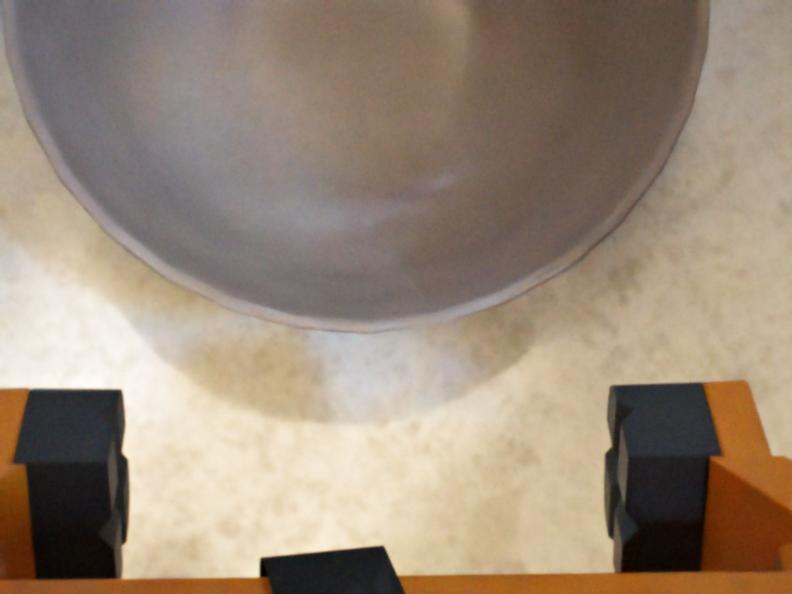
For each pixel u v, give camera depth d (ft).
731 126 1.185
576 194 1.058
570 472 1.148
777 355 1.164
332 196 1.138
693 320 1.165
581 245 1.001
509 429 1.151
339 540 1.136
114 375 1.146
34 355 1.146
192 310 1.154
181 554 1.131
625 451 0.743
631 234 1.172
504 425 1.151
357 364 1.153
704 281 1.170
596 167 1.062
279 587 0.613
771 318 1.168
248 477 1.140
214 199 1.120
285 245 1.115
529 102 1.143
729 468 0.727
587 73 1.116
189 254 1.029
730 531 0.734
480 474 1.146
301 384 1.150
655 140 1.018
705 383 0.776
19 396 0.766
